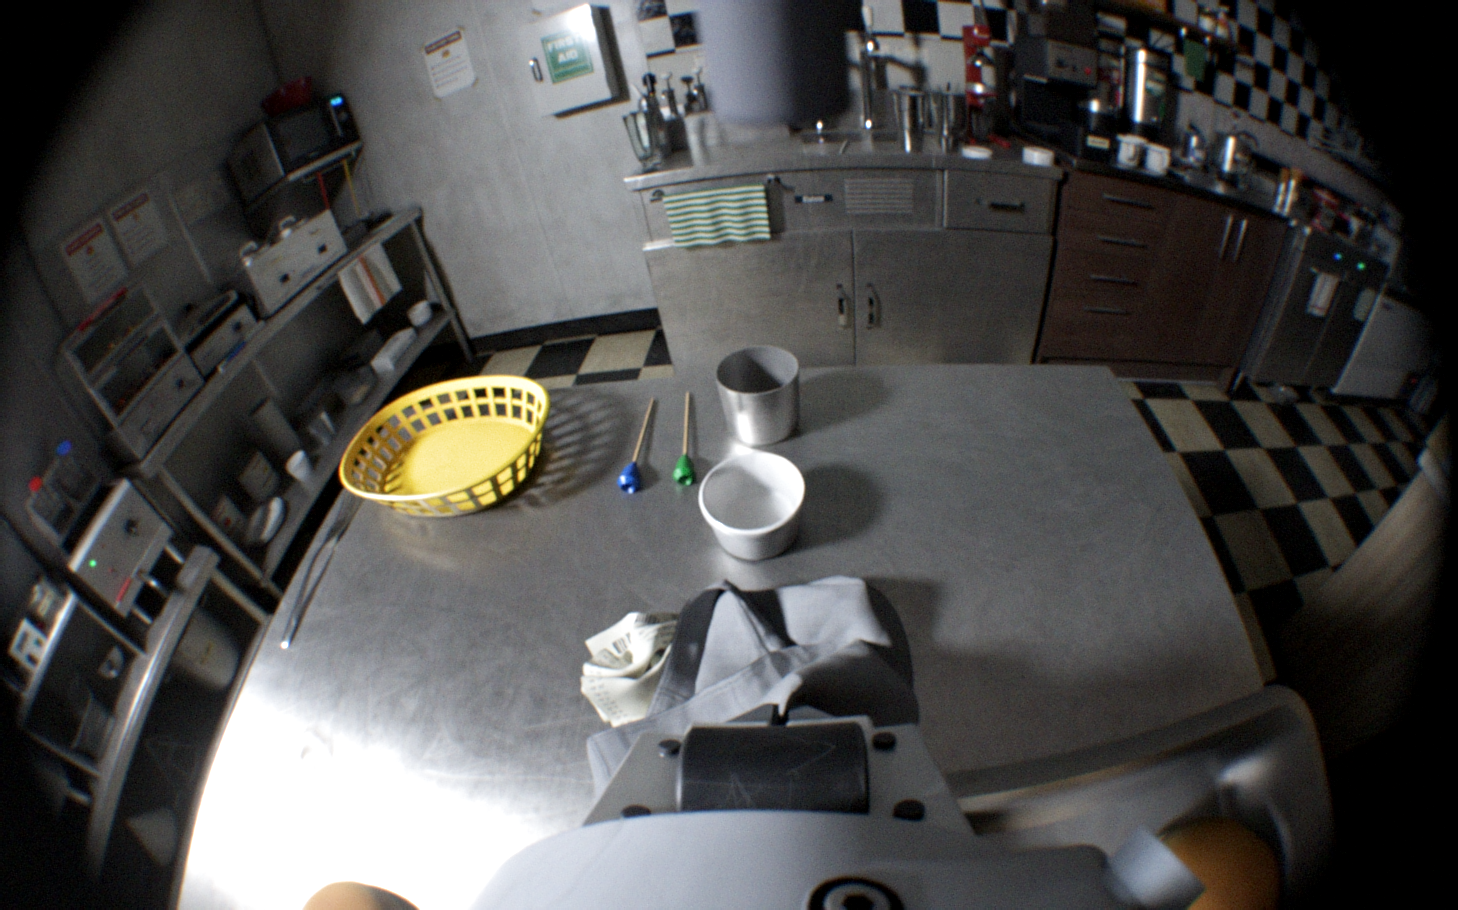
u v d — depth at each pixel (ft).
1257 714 0.351
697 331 5.409
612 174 5.995
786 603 0.844
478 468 1.354
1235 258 3.229
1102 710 0.624
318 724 0.832
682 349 5.599
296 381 6.048
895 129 4.775
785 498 1.070
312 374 6.384
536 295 7.491
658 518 1.129
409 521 1.264
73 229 1.799
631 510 1.159
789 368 1.232
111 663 1.849
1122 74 3.194
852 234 4.434
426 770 0.759
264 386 5.404
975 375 1.287
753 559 0.999
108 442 2.444
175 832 1.783
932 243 4.294
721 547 1.046
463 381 1.455
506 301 7.600
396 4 3.869
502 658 0.931
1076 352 4.903
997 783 0.454
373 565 1.167
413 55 4.516
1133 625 0.708
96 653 2.149
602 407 1.454
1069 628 0.752
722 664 0.803
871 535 0.999
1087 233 3.858
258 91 3.989
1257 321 3.780
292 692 0.895
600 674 0.825
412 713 0.852
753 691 0.734
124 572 2.088
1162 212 3.372
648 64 4.839
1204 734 0.378
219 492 4.284
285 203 5.246
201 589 2.754
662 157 4.726
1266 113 2.736
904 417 1.219
